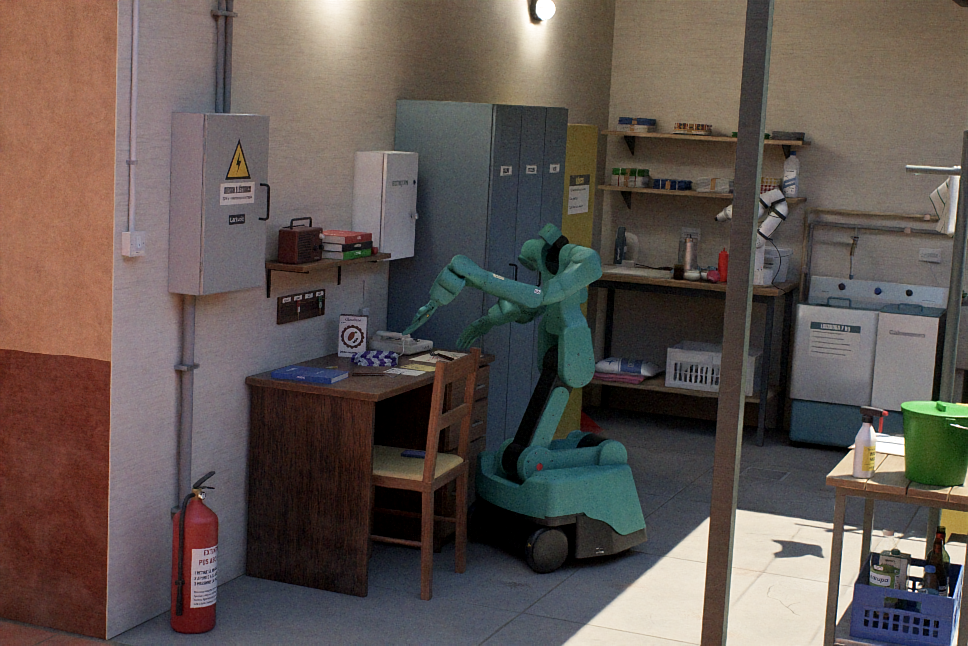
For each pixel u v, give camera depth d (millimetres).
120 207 4959
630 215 9389
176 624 5225
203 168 5143
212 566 5221
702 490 7584
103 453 5052
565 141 7346
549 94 8411
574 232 7746
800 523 7058
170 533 5414
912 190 8741
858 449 4705
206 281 5208
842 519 4743
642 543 6600
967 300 8597
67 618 5181
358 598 5685
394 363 6160
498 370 6845
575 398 8017
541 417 6214
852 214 8882
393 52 6632
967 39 8542
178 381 5365
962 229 5324
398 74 6698
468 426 5967
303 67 5941
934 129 8660
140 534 5245
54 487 5144
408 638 5290
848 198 8881
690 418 9362
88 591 5136
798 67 8910
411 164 6552
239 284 5404
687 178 9229
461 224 6638
